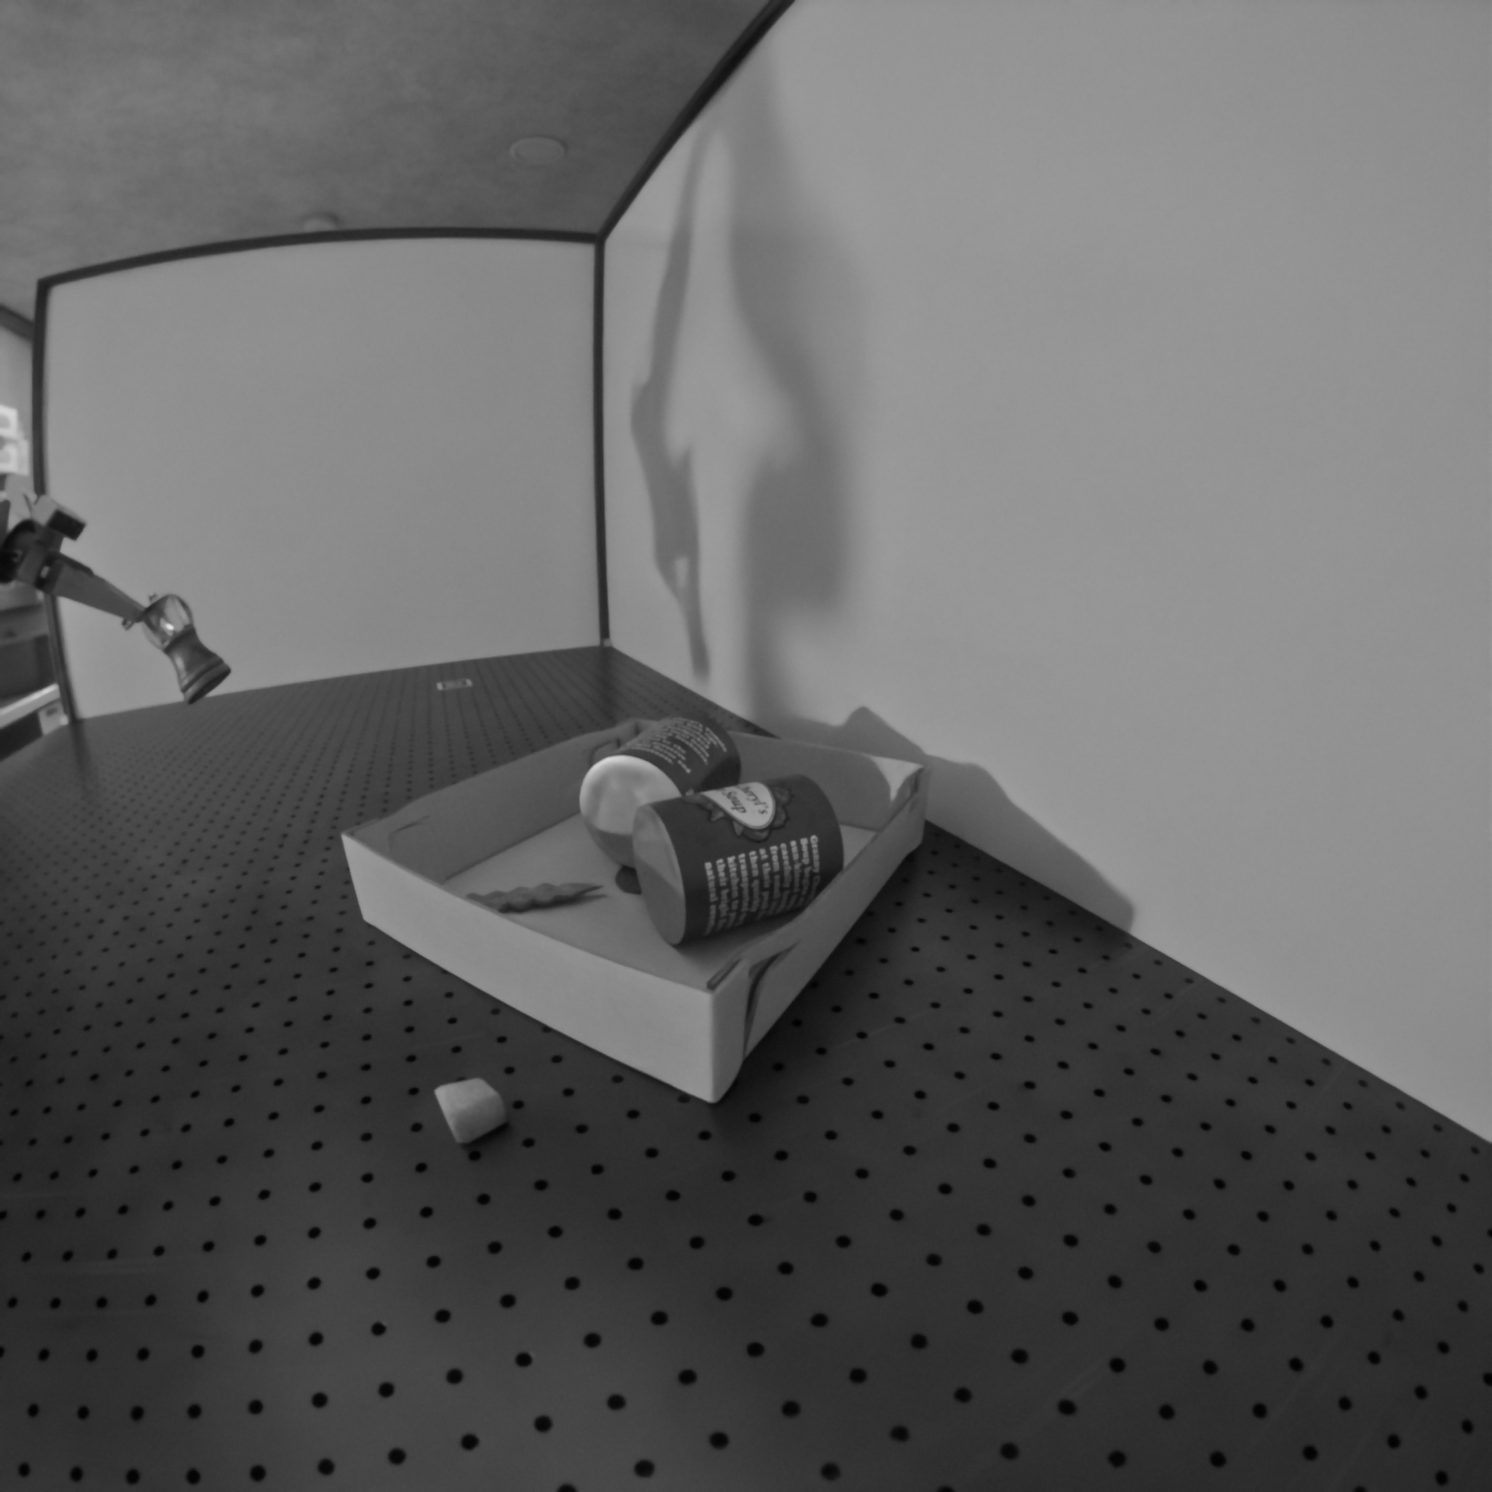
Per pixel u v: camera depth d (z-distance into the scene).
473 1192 0.237
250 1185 0.215
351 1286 0.184
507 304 1.225
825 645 0.720
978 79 0.364
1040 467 0.428
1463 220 0.147
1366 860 0.266
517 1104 0.291
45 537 0.439
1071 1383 0.156
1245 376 0.281
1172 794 0.377
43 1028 0.266
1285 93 0.192
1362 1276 0.158
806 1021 0.353
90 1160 0.197
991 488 0.473
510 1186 0.242
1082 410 0.385
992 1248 0.214
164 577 1.061
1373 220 0.187
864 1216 0.234
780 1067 0.323
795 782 0.442
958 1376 0.165
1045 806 0.477
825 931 0.377
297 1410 0.131
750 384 0.777
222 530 1.097
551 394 1.332
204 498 1.060
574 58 1.161
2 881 0.414
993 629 0.499
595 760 0.629
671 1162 0.261
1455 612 0.210
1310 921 0.297
